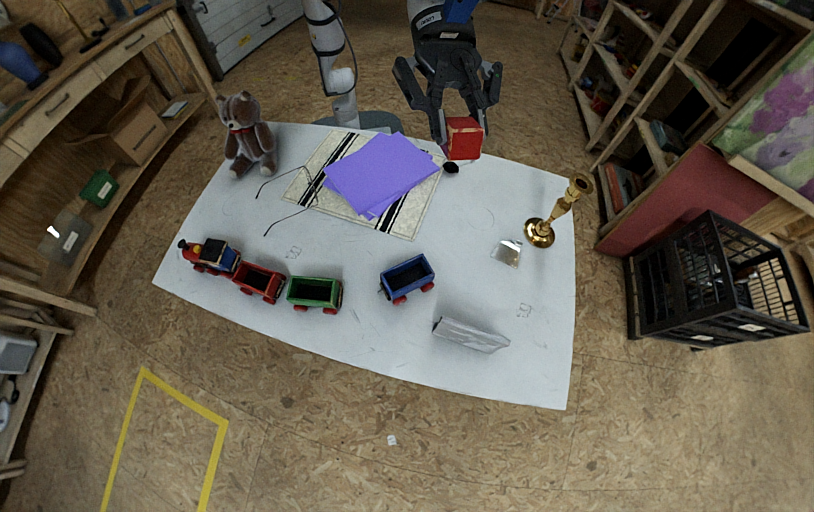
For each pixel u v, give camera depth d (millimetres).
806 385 779
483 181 633
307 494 767
